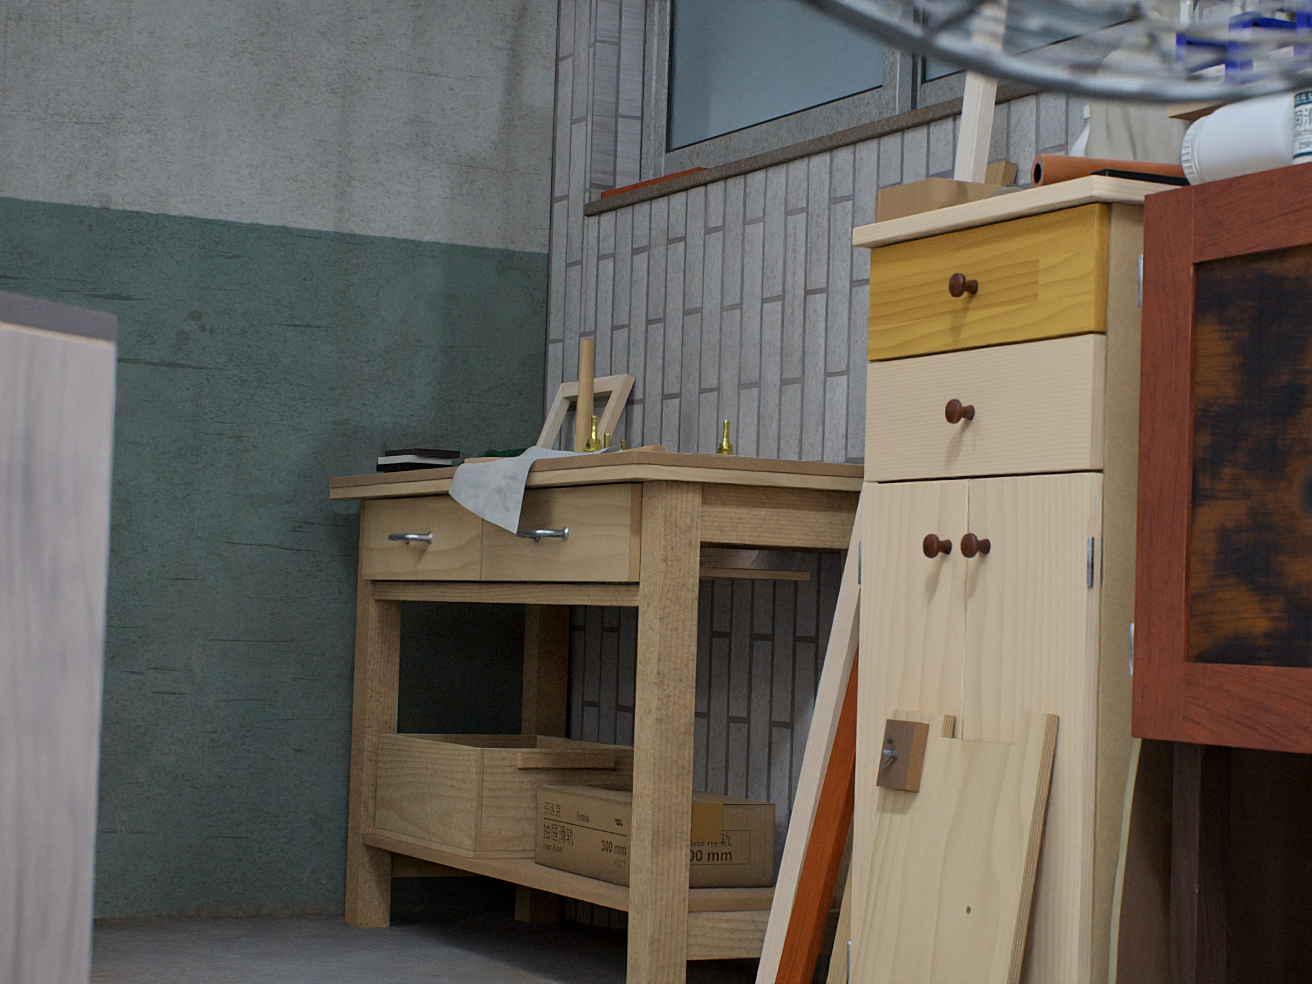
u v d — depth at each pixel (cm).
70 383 122.1
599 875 372.6
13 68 431.9
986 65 80.3
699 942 349.5
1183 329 247.3
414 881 460.8
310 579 453.4
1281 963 264.0
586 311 461.2
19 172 431.9
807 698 386.8
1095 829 261.2
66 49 436.1
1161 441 249.4
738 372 411.0
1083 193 262.5
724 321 415.8
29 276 432.2
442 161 467.2
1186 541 245.6
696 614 349.0
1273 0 78.1
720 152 442.7
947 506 284.2
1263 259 238.7
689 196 428.5
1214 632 242.1
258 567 449.1
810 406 390.5
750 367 407.5
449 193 467.7
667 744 346.4
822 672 352.4
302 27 455.6
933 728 281.0
